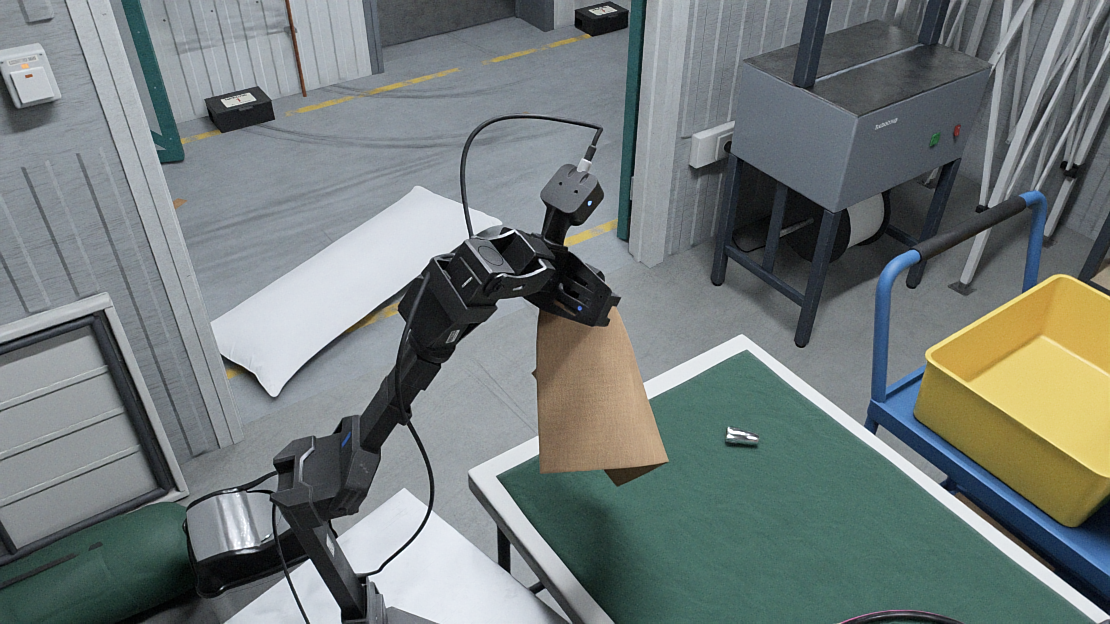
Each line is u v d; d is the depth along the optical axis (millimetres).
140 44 3264
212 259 3063
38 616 1803
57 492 2075
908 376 1587
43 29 1619
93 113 1745
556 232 846
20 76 1591
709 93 2765
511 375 2620
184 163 3583
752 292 2952
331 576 1001
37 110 1684
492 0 4757
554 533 1282
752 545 1270
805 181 2456
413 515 1417
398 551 1045
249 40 3841
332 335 2648
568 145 3741
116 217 1876
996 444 1396
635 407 1015
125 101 1759
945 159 2616
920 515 1315
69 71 1681
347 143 3732
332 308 2688
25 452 1992
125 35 3234
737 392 1517
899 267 1431
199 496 2253
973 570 1241
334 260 2820
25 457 1997
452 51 4512
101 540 1911
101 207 1846
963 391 1410
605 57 4476
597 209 3347
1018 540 1874
